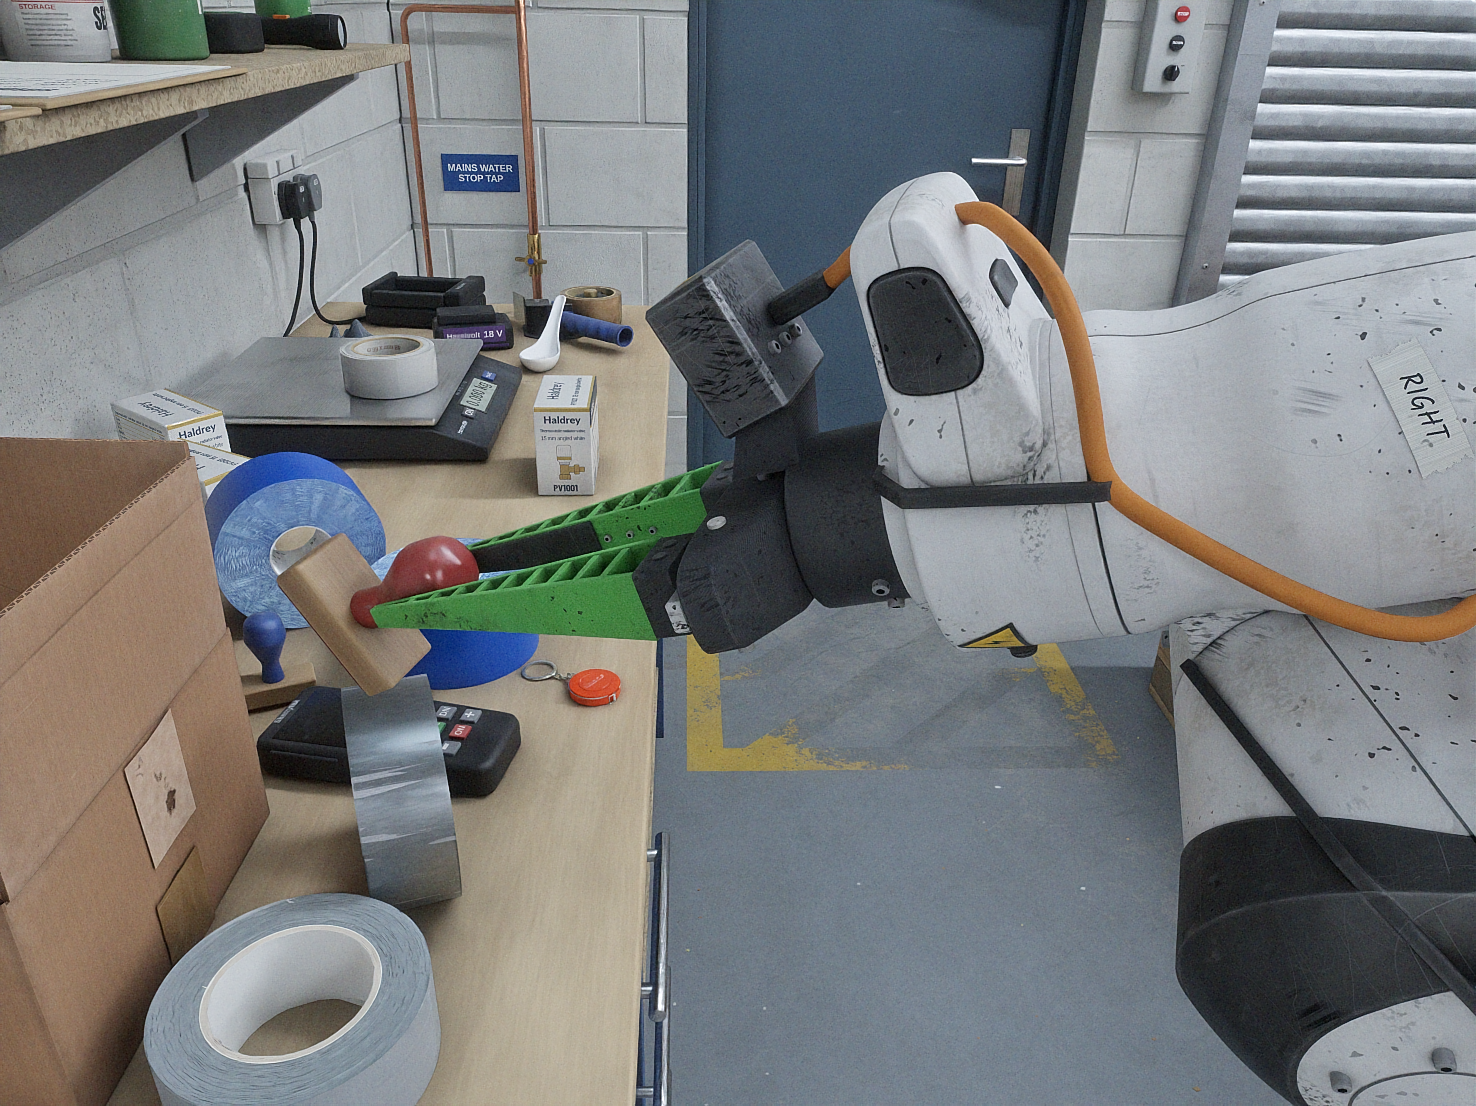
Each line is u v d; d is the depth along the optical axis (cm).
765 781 216.9
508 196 248.4
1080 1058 161.5
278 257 168.2
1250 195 249.2
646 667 88.5
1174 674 33.2
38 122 61.7
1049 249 270.9
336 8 197.1
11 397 101.7
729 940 180.1
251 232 157.8
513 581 35.5
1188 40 232.4
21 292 103.9
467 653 84.0
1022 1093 156.1
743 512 31.2
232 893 65.4
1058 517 26.2
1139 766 224.0
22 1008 47.5
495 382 142.6
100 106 68.2
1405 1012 22.5
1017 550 26.9
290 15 132.1
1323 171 247.8
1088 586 26.9
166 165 131.9
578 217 251.2
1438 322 23.1
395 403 125.6
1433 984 22.2
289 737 74.7
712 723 233.7
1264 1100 156.0
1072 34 248.8
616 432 135.7
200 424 109.2
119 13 99.1
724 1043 162.4
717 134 259.2
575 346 168.4
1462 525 23.4
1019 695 246.0
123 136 91.2
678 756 223.4
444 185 246.4
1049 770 222.1
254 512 86.5
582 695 83.2
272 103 134.3
